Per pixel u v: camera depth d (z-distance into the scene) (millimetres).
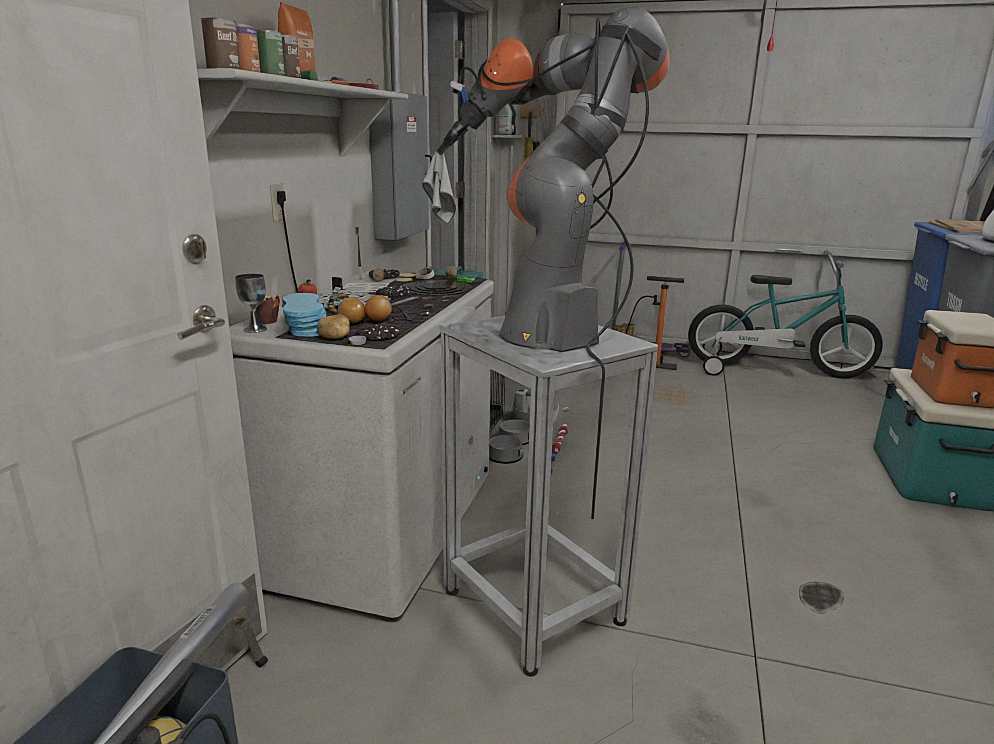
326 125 2356
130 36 1261
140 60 1292
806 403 3660
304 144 2237
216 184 1843
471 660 1835
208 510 1636
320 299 2084
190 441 1545
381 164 2700
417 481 1955
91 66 1203
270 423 1830
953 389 2591
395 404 1734
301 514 1907
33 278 1169
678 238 4330
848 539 2424
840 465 2972
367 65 2594
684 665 1832
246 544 1768
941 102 3727
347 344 1714
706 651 1883
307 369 1738
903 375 2924
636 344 1688
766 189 4111
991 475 2578
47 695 1320
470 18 3945
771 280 3962
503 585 2141
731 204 4194
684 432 3272
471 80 4058
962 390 2584
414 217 2933
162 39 1319
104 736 1199
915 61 3698
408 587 1980
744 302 4365
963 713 1696
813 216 4089
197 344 1516
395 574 1894
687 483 2792
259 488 1918
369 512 1837
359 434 1760
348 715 1655
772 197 4117
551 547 2343
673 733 1623
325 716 1651
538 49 4222
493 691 1735
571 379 1541
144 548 1475
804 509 2614
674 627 1973
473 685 1752
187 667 1054
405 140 2755
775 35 3838
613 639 1921
